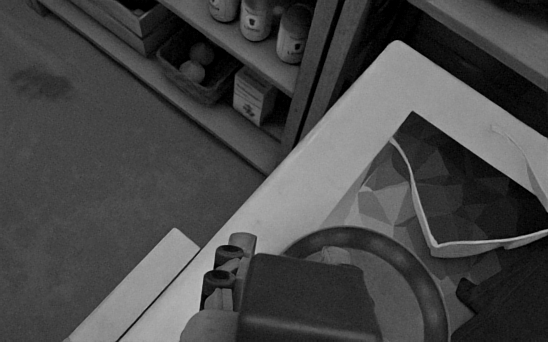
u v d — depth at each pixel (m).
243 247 0.217
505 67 1.139
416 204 0.486
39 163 1.372
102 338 0.424
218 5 0.977
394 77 0.578
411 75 0.583
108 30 1.470
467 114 0.569
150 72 1.427
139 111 1.482
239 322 0.101
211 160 1.445
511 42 0.613
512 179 0.539
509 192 0.531
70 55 1.533
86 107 1.464
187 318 0.434
